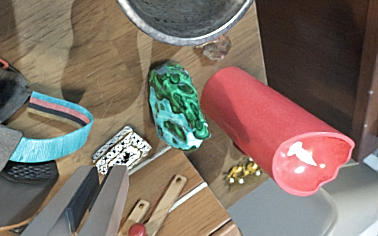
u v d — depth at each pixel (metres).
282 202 0.654
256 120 0.292
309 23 0.468
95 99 0.300
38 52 0.250
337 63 0.463
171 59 0.321
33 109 0.251
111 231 0.097
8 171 0.235
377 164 0.776
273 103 0.296
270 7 0.533
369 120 0.459
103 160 0.318
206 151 0.436
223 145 0.450
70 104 0.256
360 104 0.444
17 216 0.224
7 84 0.237
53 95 0.276
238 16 0.152
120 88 0.308
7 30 0.230
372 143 0.519
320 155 0.305
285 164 0.303
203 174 0.463
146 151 0.341
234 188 0.529
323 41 0.463
